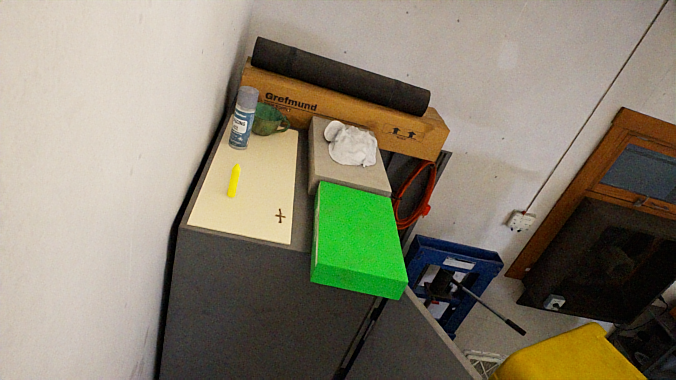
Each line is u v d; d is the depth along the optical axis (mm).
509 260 2333
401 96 1384
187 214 873
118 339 626
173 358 1070
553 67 1725
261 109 1285
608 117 1867
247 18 1429
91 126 347
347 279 820
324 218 917
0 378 288
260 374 1127
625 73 1755
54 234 324
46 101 266
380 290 838
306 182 1120
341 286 830
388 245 908
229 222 888
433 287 2054
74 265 381
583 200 2088
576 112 1845
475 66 1707
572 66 1727
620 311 2300
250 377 1132
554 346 1677
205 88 894
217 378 1127
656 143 1961
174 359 1072
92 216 398
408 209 1861
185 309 970
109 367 608
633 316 2361
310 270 846
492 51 1676
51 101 272
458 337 2695
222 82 1164
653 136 1909
